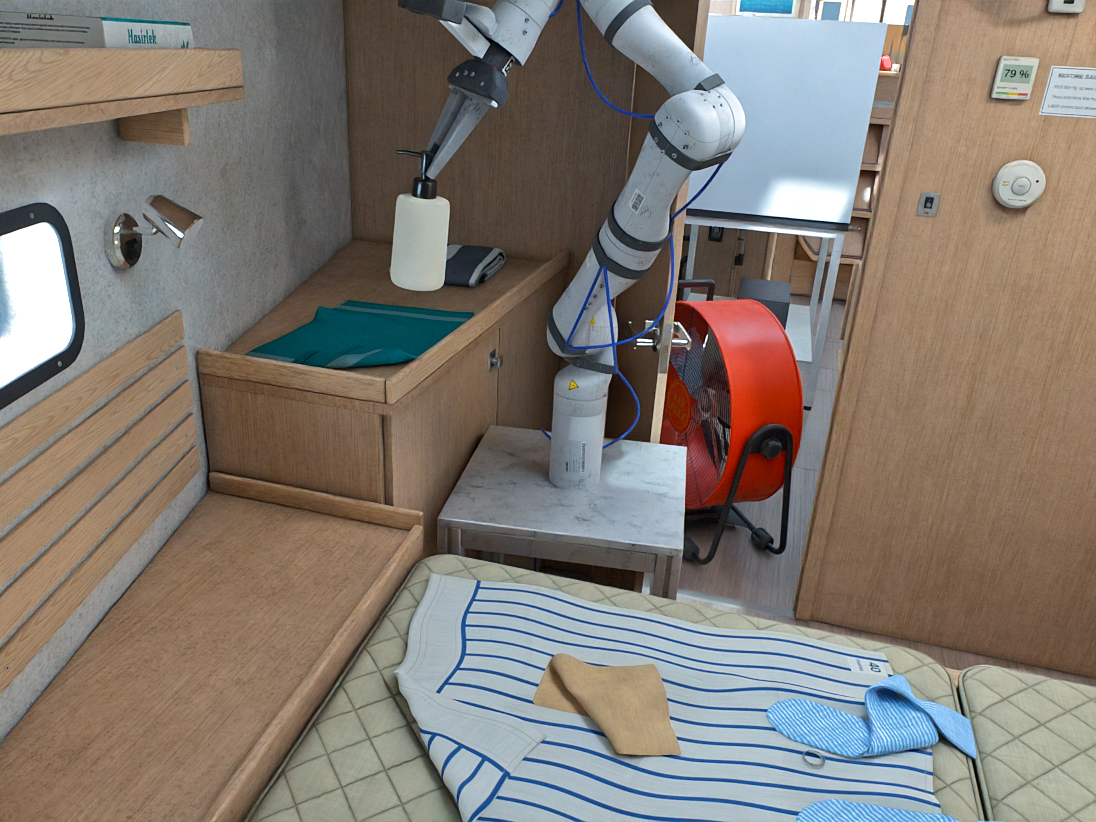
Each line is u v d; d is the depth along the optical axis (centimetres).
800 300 567.0
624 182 211.2
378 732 96.0
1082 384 199.6
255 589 120.7
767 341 248.5
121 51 81.7
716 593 252.1
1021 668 227.6
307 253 196.3
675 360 290.7
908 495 221.0
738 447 243.5
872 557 230.2
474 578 124.6
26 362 96.8
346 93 222.3
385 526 138.2
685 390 264.8
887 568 230.1
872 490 223.2
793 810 87.9
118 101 81.6
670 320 164.7
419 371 138.8
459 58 211.0
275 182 171.7
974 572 223.8
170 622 113.1
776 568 266.2
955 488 216.9
